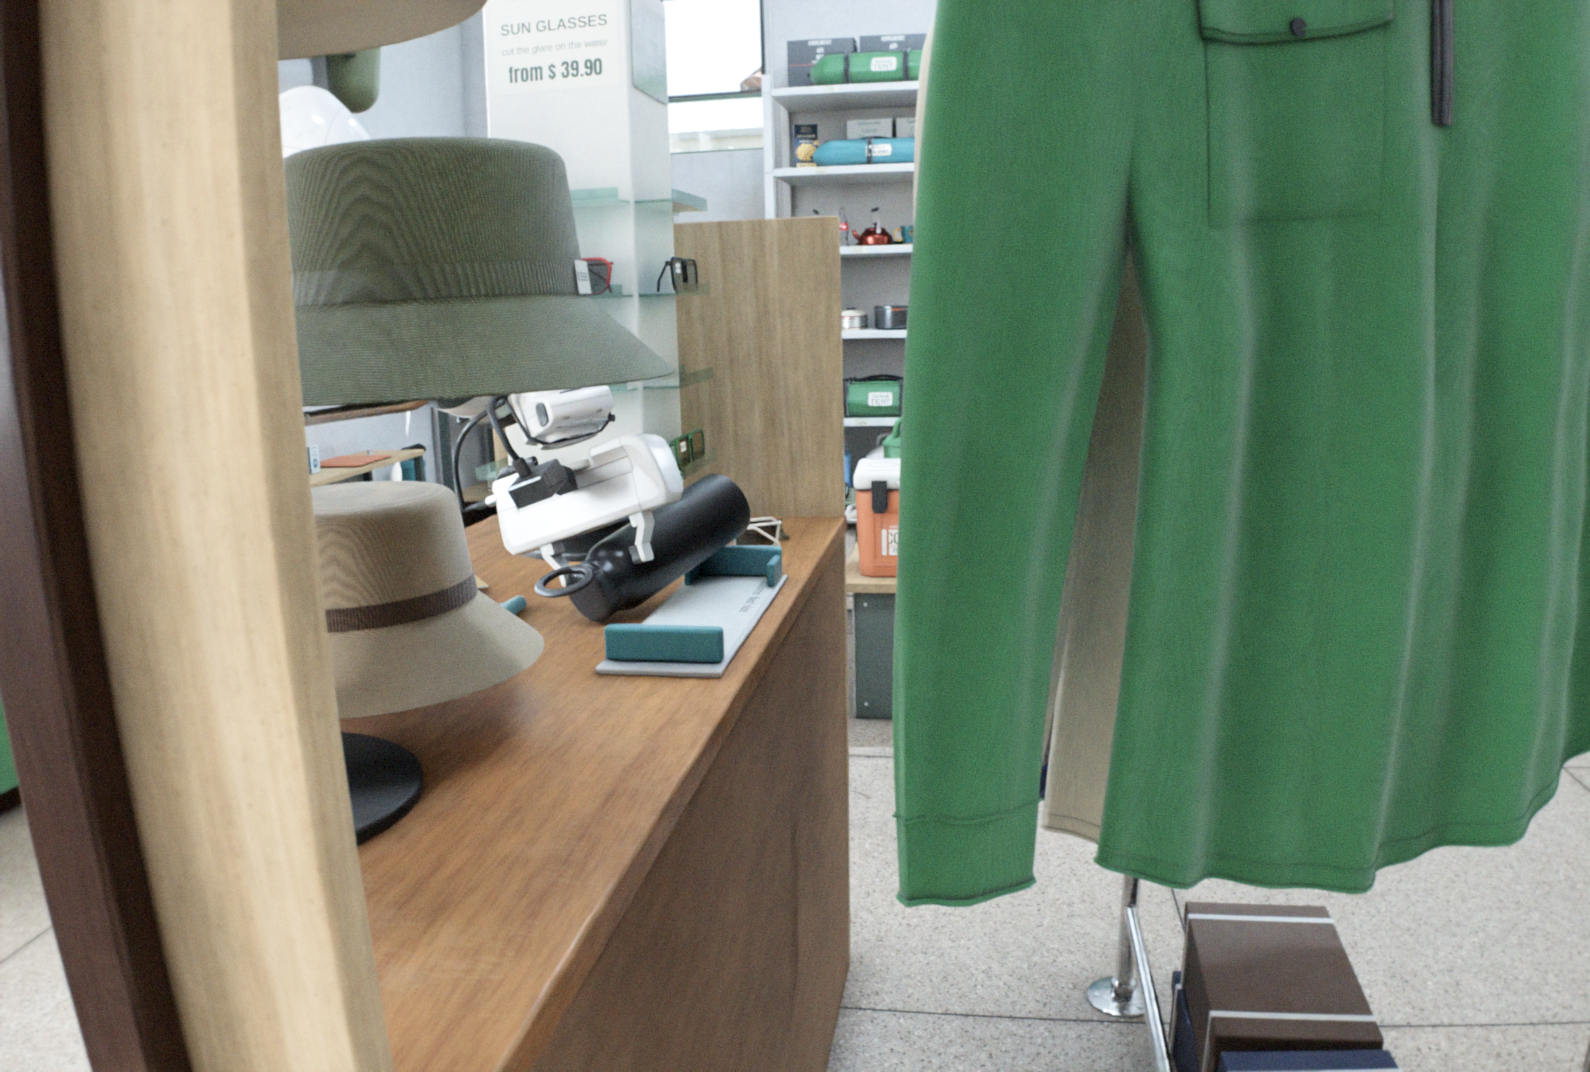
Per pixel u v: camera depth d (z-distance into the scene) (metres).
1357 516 0.564
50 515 0.315
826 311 1.594
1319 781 0.601
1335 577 0.573
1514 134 0.551
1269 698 0.588
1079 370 0.519
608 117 1.321
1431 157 0.538
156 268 0.309
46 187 0.307
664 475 1.101
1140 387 0.650
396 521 0.793
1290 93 0.510
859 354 5.480
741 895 0.980
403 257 0.550
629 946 0.663
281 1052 0.365
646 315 1.400
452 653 0.804
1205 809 0.594
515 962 0.549
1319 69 0.506
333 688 0.350
